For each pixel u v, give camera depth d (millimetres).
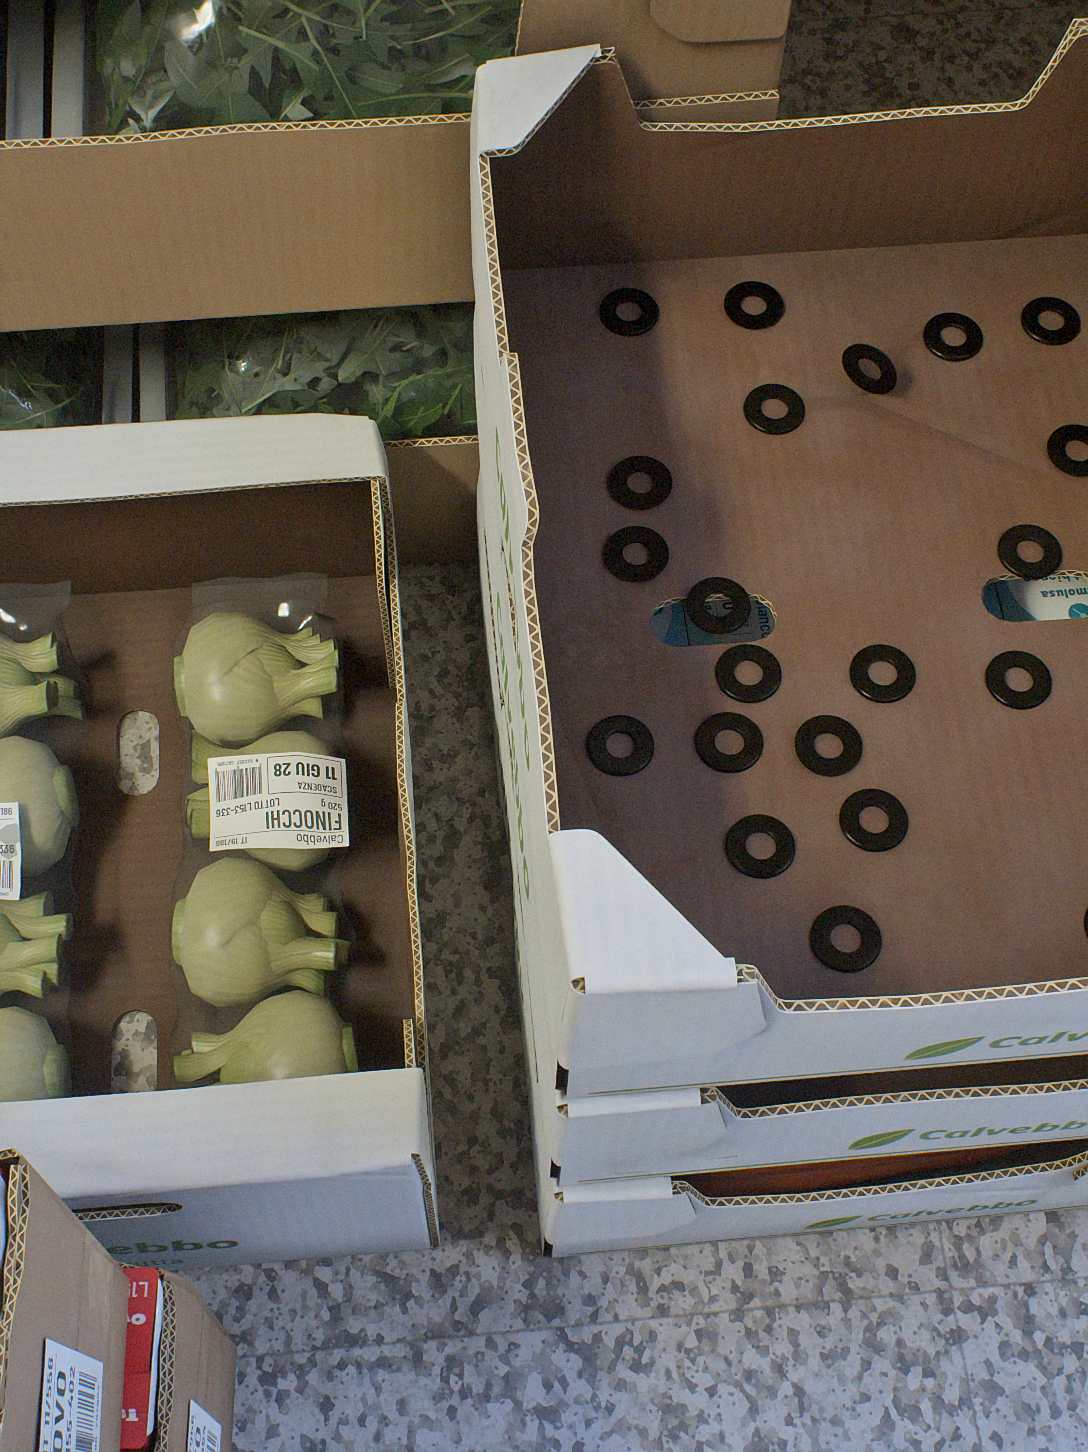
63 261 798
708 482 767
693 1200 785
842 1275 867
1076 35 729
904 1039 619
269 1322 855
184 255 802
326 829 905
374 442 895
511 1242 872
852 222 809
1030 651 733
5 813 896
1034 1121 736
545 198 779
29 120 891
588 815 699
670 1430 836
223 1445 805
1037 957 676
